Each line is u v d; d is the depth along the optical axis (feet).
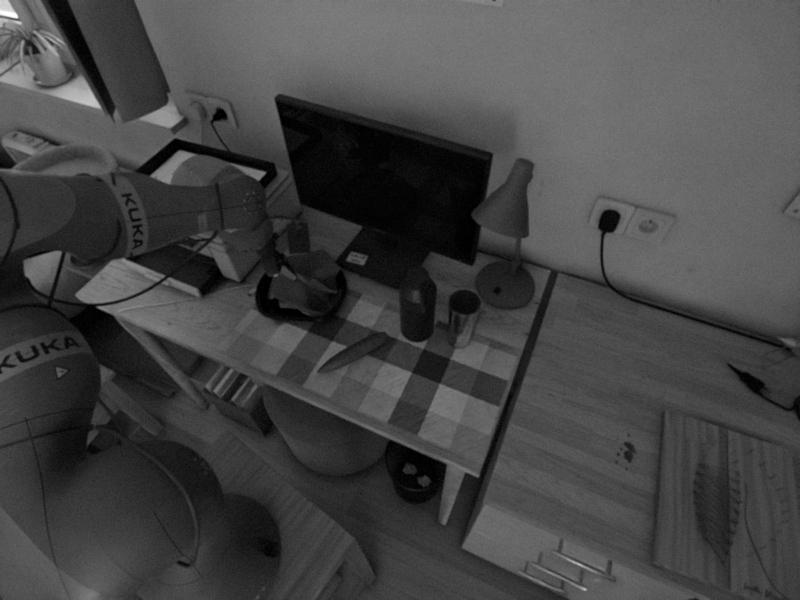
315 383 3.289
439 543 4.833
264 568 2.642
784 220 2.810
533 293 3.696
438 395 3.219
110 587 1.633
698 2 2.210
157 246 2.510
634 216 3.206
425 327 3.319
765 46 2.224
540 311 4.430
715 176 2.795
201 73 3.969
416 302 3.064
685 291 3.531
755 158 2.621
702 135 2.654
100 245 2.212
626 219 3.251
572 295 3.734
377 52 3.134
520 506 2.771
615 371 3.311
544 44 2.653
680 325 3.541
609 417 3.102
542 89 2.852
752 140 2.559
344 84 3.441
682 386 3.229
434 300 3.150
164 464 1.789
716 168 2.757
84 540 1.584
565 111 2.894
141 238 2.371
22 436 1.658
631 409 3.133
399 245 4.024
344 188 3.544
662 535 2.605
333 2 2.997
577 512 2.744
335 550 2.833
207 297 3.782
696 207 2.994
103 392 4.603
